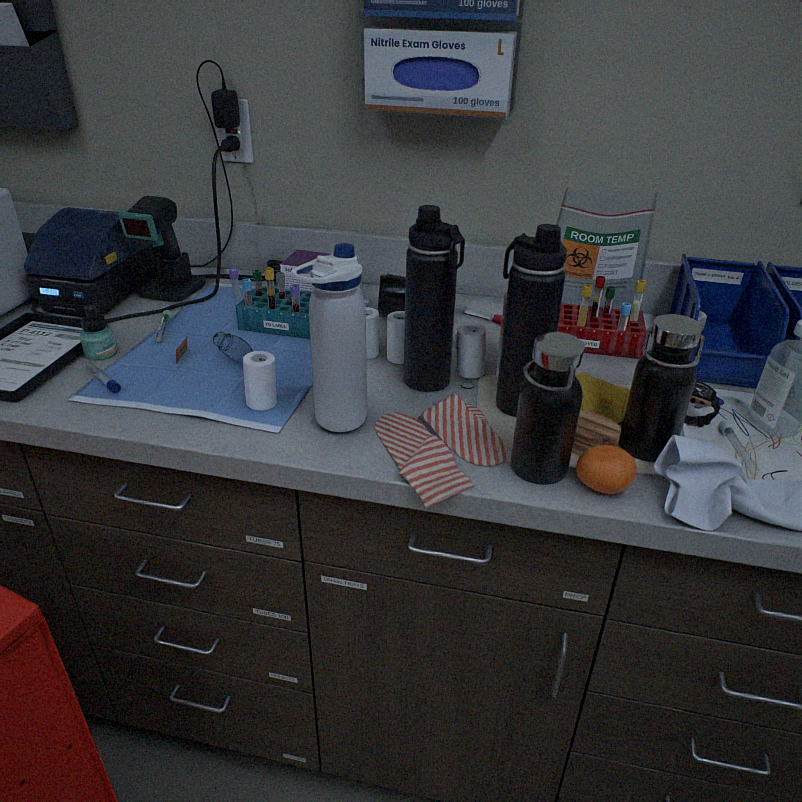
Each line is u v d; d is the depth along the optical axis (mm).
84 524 1075
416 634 1033
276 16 1183
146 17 1232
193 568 1071
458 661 1044
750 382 1059
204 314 1249
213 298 1309
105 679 1310
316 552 988
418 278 942
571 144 1184
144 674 1268
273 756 1318
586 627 944
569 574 900
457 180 1260
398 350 1094
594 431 887
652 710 1003
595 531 822
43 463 1021
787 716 947
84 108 1350
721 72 1078
